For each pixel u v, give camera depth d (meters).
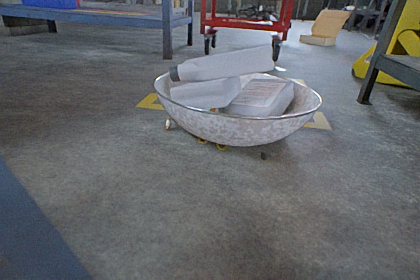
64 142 0.626
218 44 2.133
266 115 0.658
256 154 0.631
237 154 0.626
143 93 0.970
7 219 0.203
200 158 0.600
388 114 0.928
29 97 0.867
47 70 1.163
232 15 6.426
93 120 0.743
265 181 0.538
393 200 0.507
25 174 0.511
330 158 0.634
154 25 1.432
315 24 2.694
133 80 1.108
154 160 0.582
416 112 0.963
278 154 0.637
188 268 0.354
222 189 0.507
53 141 0.627
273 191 0.510
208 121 0.539
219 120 0.527
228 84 0.638
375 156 0.656
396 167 0.615
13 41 1.702
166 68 1.324
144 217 0.431
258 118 0.514
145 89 1.012
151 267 0.352
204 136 0.598
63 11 1.544
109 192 0.480
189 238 0.399
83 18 1.476
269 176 0.554
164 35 1.445
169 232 0.407
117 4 2.980
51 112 0.773
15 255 0.203
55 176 0.511
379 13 3.992
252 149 0.651
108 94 0.938
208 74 0.654
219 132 0.556
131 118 0.770
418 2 1.128
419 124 0.861
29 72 1.119
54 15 1.495
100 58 1.436
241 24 1.520
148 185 0.504
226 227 0.422
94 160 0.567
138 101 0.895
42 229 0.227
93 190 0.482
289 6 1.436
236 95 0.712
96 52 1.570
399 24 1.193
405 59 0.866
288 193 0.508
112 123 0.733
